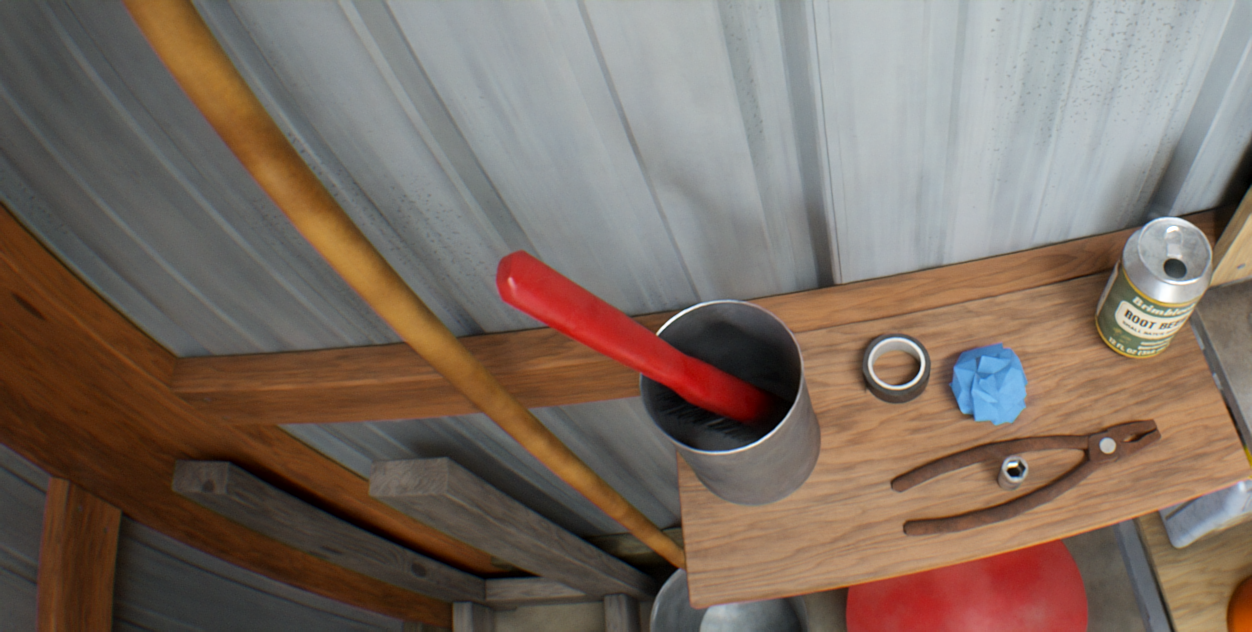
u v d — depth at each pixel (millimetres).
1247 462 513
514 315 579
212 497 572
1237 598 921
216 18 342
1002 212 600
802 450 480
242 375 541
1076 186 595
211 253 452
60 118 331
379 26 358
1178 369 568
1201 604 931
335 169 446
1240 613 898
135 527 531
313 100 378
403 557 865
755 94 472
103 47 310
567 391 613
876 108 480
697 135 465
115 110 341
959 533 489
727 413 451
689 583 463
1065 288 622
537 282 329
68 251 421
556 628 1138
